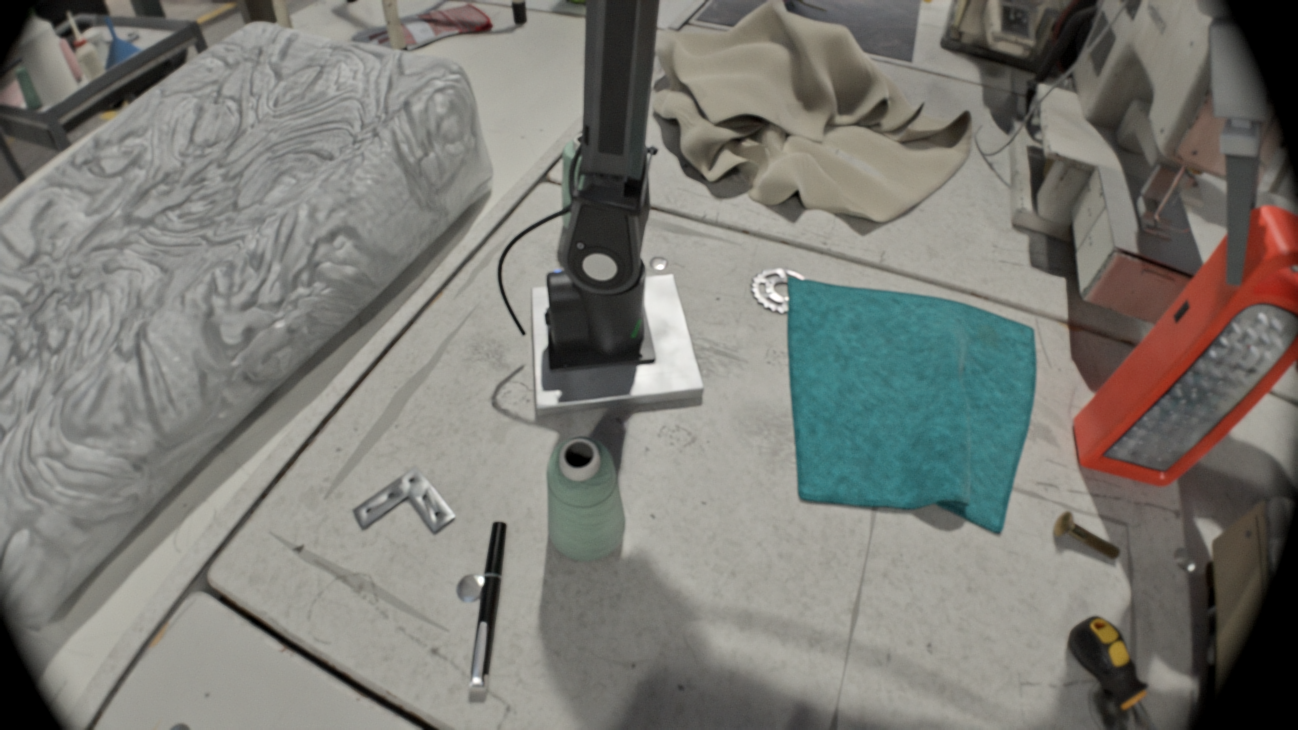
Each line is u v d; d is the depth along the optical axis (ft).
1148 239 1.694
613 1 1.065
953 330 1.877
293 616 1.343
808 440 1.662
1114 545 1.416
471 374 1.828
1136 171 1.968
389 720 1.204
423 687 1.253
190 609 1.337
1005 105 3.046
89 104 3.539
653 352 1.803
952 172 2.564
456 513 1.528
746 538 1.488
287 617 1.340
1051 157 2.043
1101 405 1.550
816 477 1.586
